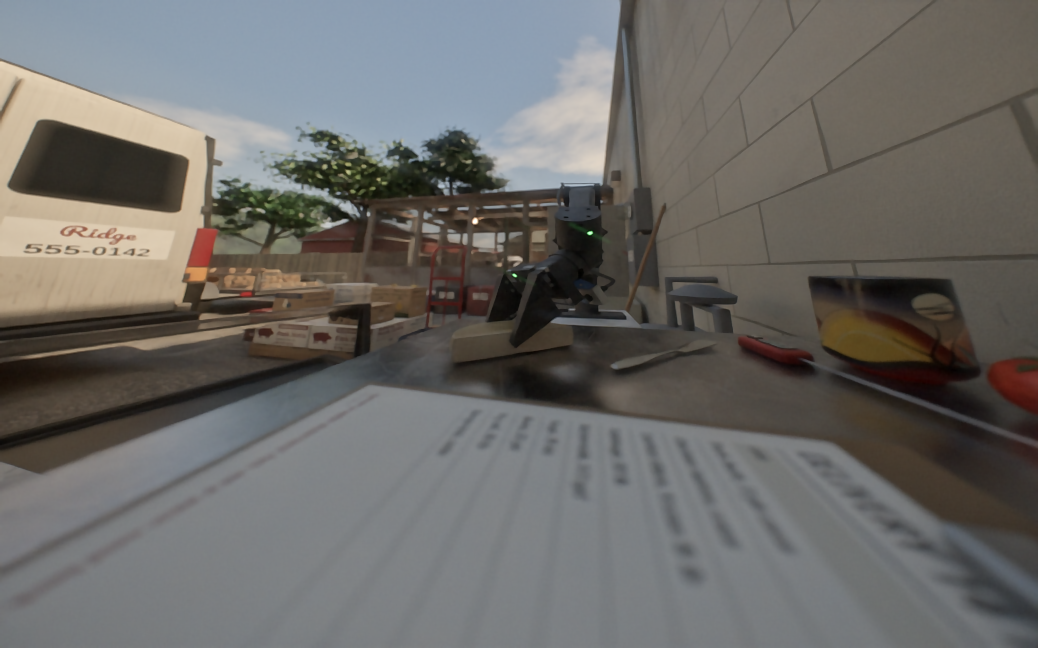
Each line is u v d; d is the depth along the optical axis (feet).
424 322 8.652
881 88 1.201
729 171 2.532
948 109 0.981
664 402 0.570
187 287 7.512
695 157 3.326
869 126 1.259
